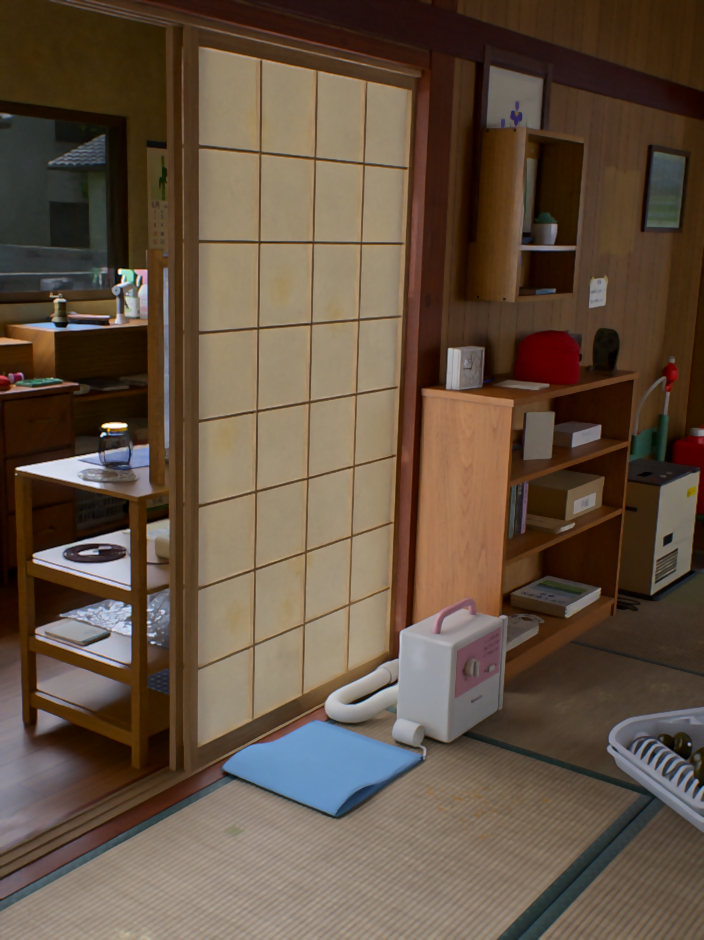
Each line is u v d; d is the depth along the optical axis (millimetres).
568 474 4011
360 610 3382
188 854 2480
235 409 2783
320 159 2884
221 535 2813
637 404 4799
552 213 3725
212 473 2751
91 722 2937
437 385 3422
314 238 2933
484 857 2506
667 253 4806
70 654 2943
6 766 2848
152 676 3191
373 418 3282
